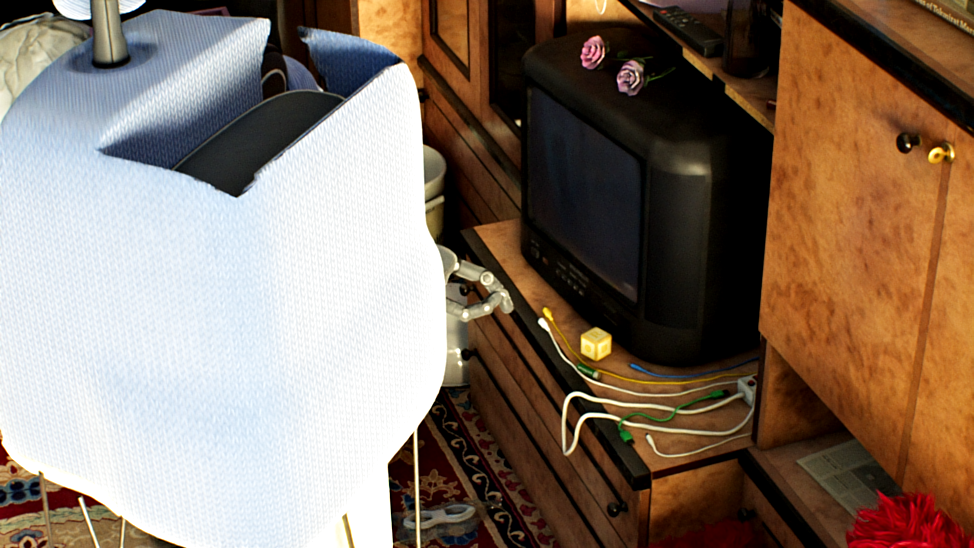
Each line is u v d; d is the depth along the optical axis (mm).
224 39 1769
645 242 2953
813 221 2466
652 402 2971
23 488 3481
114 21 1714
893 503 2128
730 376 3035
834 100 2334
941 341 2178
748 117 2943
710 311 2995
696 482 2849
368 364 1765
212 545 1715
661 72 3104
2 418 1827
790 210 2530
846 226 2372
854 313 2397
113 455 1722
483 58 3824
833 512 2691
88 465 1784
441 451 3591
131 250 1592
